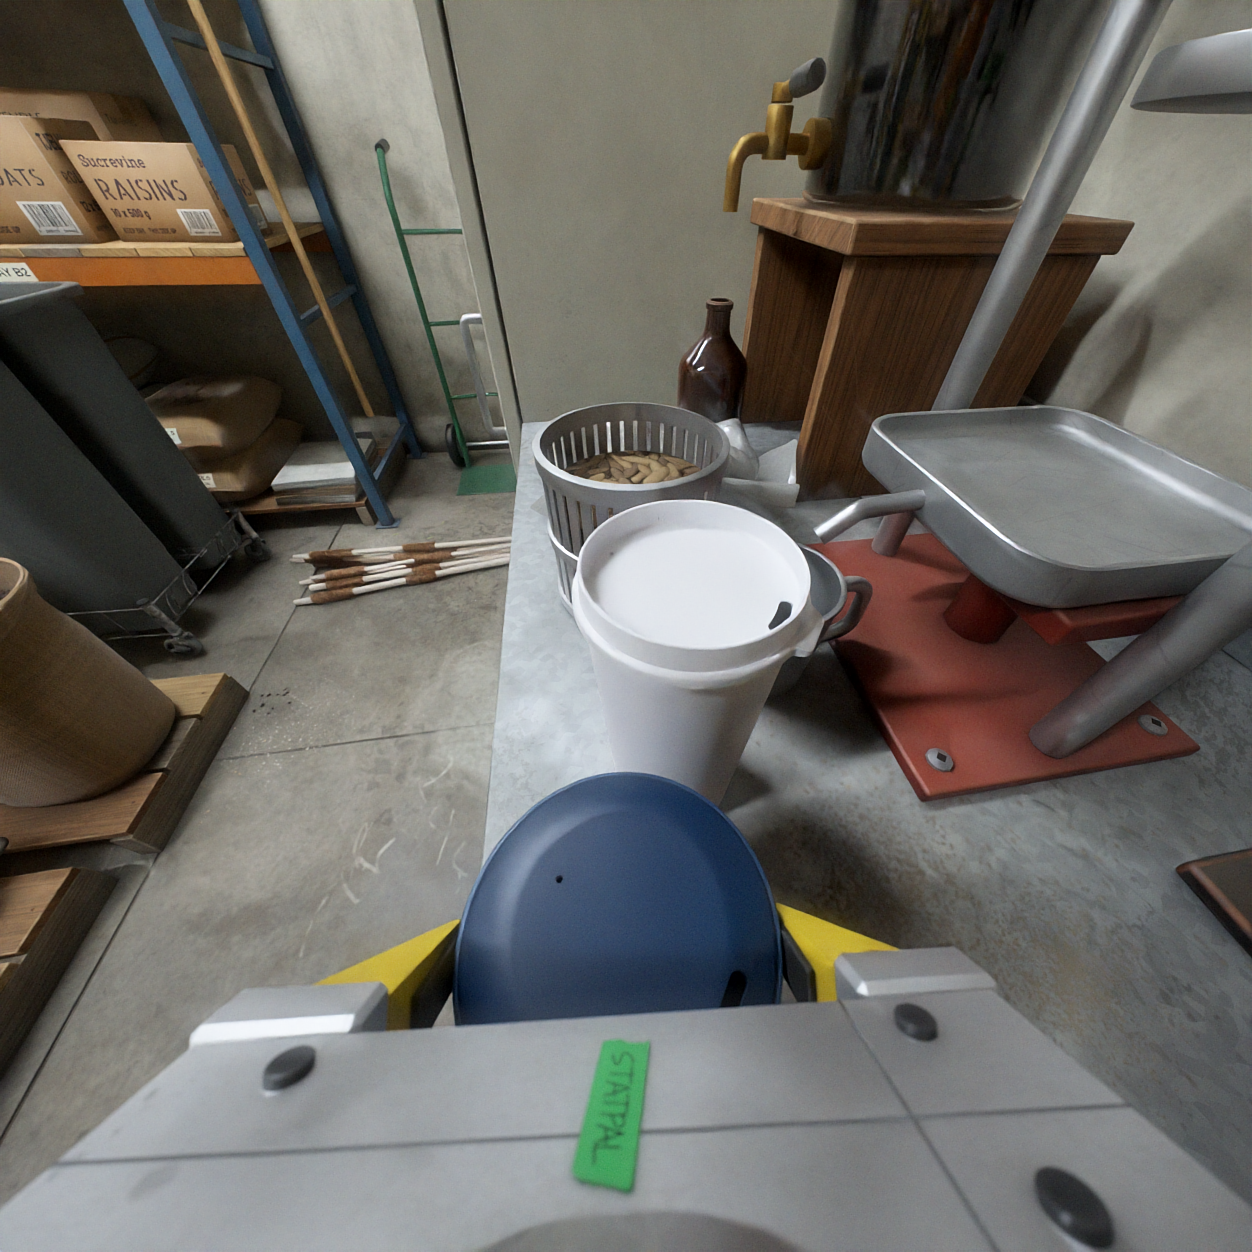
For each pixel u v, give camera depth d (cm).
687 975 11.1
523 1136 5.5
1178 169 37.6
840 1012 7.5
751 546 19.1
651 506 19.4
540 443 31.2
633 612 16.2
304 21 141.2
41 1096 75.9
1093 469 29.9
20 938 82.1
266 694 132.5
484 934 11.8
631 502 27.3
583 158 63.9
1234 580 19.3
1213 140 35.5
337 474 180.8
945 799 27.9
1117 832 26.7
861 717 31.9
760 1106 5.9
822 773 28.9
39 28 134.5
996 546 21.9
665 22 56.6
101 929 92.2
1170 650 21.8
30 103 126.2
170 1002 84.5
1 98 124.9
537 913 12.0
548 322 77.0
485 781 115.3
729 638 15.4
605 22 55.9
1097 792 28.3
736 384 49.5
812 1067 6.4
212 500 153.7
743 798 27.7
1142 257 40.6
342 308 192.1
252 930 92.5
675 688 15.2
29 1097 75.8
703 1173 5.1
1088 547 23.7
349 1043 7.0
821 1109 5.8
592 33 56.3
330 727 125.3
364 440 202.8
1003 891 24.4
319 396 154.3
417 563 167.7
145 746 102.7
